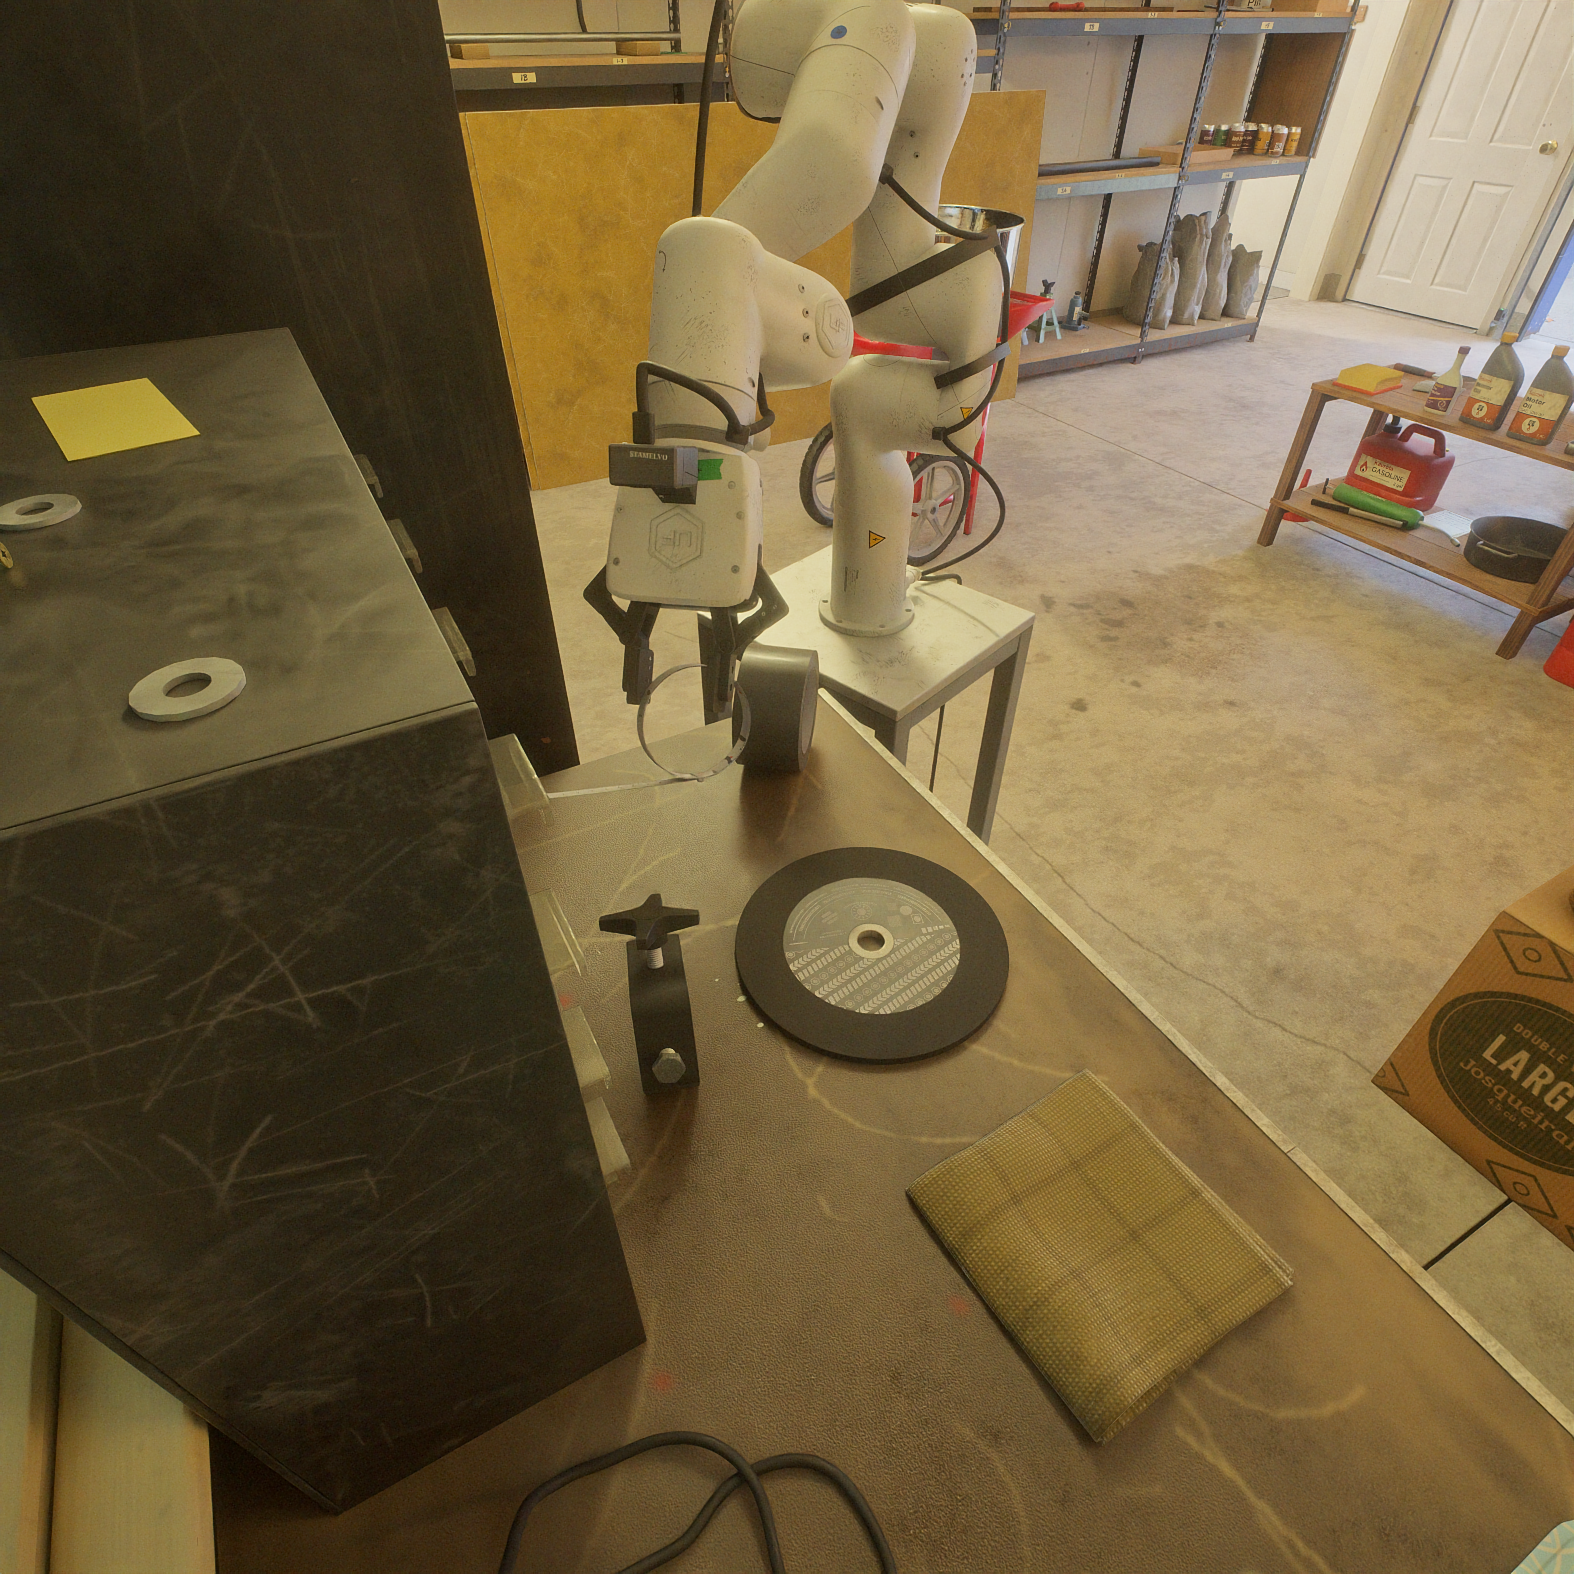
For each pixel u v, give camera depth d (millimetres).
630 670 623
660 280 583
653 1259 515
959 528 3376
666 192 3326
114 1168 242
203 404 384
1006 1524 424
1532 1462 442
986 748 1326
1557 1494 432
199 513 299
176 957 214
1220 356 5074
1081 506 3524
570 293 3343
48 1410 335
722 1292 502
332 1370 351
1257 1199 540
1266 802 2194
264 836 207
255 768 198
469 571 739
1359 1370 472
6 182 492
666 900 725
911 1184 542
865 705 1058
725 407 550
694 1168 556
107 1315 273
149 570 268
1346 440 4064
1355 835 2105
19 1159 226
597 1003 649
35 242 510
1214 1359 476
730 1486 431
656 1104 589
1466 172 5233
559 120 3063
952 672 1086
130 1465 322
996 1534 421
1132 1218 526
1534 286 5110
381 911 235
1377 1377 470
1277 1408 459
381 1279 331
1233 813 2164
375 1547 418
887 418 981
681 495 581
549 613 795
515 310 3286
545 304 3322
